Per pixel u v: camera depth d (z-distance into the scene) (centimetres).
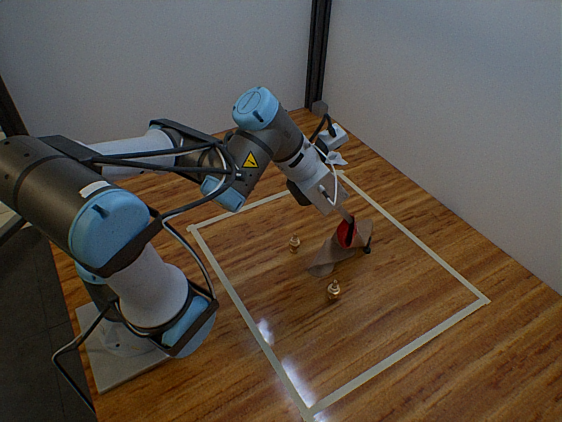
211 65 106.6
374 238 91.7
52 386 135.5
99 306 62.2
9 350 144.2
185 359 70.1
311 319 76.3
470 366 70.5
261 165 53.9
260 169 54.0
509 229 86.7
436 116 92.9
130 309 49.8
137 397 65.3
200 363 69.6
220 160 52.8
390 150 110.3
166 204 98.0
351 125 121.3
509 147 80.1
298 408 64.7
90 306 75.8
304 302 79.0
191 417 63.3
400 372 69.4
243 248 88.6
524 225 83.3
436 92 90.5
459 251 89.6
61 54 86.5
